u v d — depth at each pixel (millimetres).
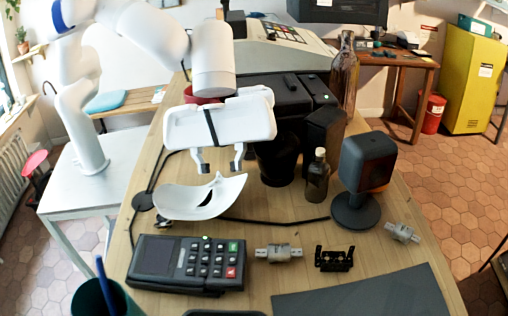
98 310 297
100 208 792
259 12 1805
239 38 679
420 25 2025
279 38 741
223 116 484
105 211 805
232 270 366
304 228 459
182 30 451
